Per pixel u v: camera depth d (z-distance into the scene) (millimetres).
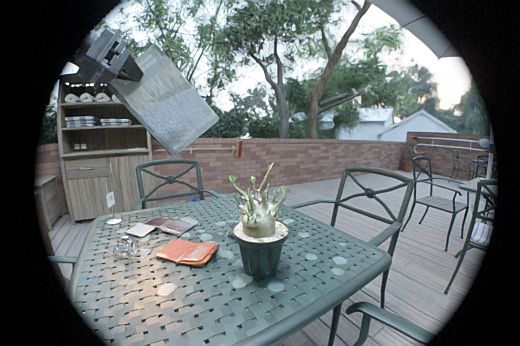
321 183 4774
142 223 777
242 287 483
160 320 371
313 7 5155
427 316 1081
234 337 346
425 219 2631
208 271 544
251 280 508
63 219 2369
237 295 456
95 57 232
